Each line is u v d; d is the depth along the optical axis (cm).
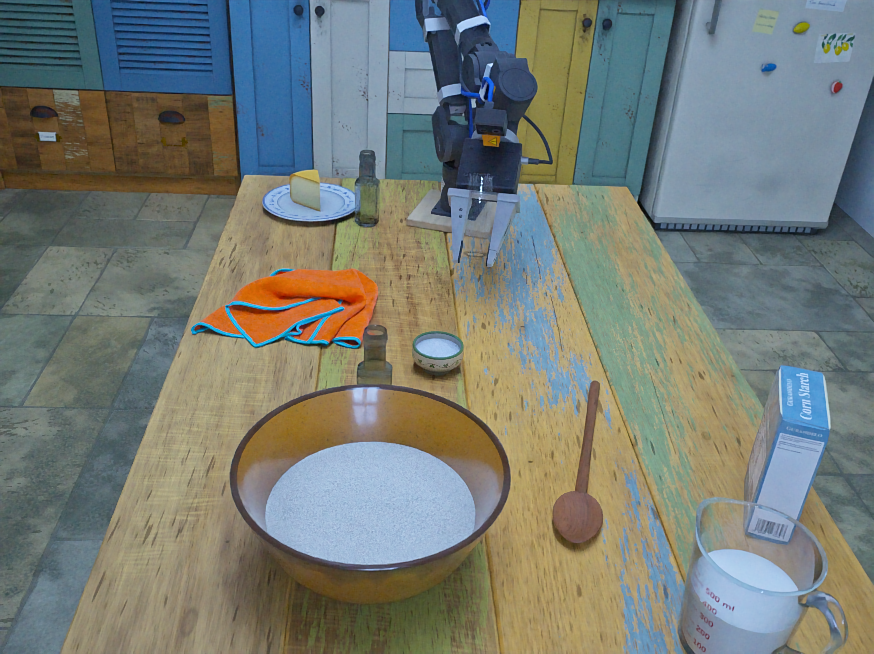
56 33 309.3
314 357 112.1
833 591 82.3
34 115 321.7
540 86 320.1
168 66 317.2
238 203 152.9
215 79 320.2
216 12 307.8
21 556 180.6
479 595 79.6
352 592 70.2
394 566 66.7
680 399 108.3
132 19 308.5
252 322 117.9
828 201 334.2
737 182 328.3
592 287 132.7
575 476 94.7
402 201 157.4
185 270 291.8
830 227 352.5
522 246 143.9
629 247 145.7
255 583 79.5
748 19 296.7
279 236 142.3
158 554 81.9
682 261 318.0
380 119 322.9
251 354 111.9
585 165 336.3
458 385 108.3
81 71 316.7
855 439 230.5
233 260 134.2
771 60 304.4
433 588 80.0
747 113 314.2
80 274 285.6
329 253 138.0
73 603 170.9
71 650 72.3
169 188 345.3
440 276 133.2
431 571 69.4
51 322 259.4
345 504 79.5
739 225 340.9
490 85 120.6
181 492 89.3
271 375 108.1
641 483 94.3
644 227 153.2
